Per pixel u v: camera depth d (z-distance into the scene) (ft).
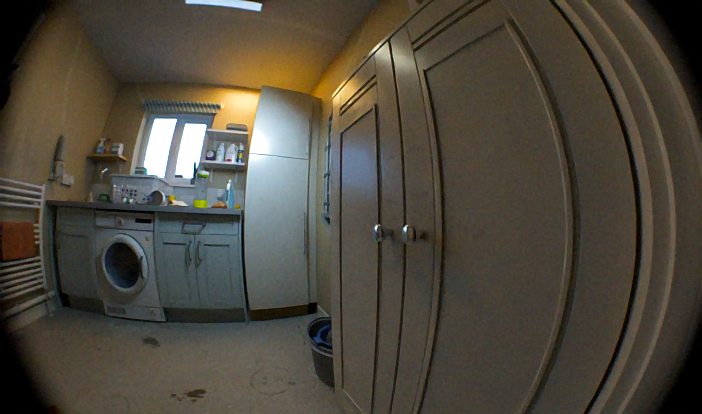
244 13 2.832
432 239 0.841
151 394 1.011
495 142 0.580
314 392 2.099
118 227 2.485
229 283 3.892
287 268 4.686
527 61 0.397
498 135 0.566
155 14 1.724
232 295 3.889
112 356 1.136
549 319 0.355
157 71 3.570
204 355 2.379
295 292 4.725
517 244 0.505
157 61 3.184
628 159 0.175
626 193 0.188
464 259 0.689
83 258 1.750
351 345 1.409
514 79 0.469
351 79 1.597
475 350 0.563
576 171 0.330
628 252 0.174
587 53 0.203
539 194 0.444
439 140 0.815
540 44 0.336
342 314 1.566
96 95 2.133
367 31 3.296
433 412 0.627
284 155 4.841
